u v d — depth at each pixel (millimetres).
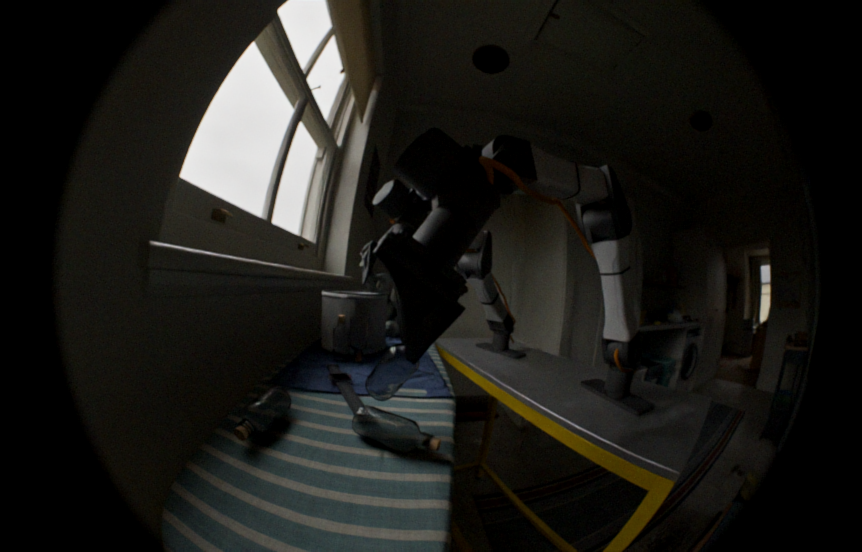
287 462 157
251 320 370
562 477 957
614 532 411
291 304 548
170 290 163
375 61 977
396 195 446
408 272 215
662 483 123
